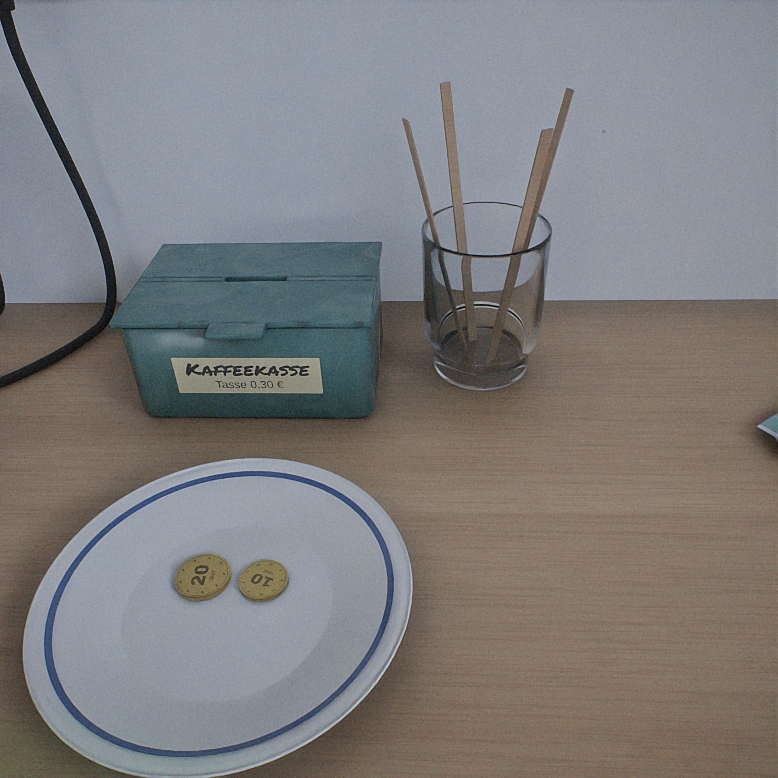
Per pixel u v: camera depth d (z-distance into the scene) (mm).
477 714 256
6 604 302
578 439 369
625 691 260
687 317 457
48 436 388
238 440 379
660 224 446
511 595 295
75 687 254
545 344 439
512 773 239
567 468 353
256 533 317
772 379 403
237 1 387
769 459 352
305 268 395
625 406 389
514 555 312
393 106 414
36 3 393
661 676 265
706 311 462
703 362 418
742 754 241
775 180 426
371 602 278
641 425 376
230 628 279
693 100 403
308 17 389
